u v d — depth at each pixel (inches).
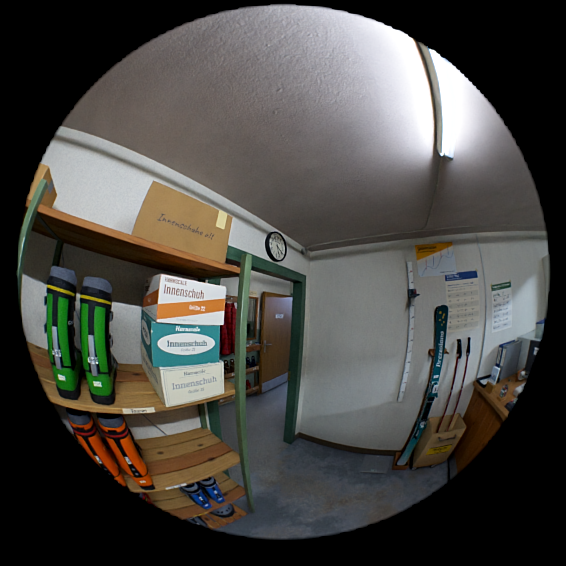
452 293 36.33
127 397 8.79
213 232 21.29
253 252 44.45
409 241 49.38
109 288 10.80
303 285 65.47
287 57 7.07
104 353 8.06
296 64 8.08
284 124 17.98
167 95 9.24
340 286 62.77
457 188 19.59
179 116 13.76
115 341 15.35
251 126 18.26
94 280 8.78
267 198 37.59
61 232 5.66
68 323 5.29
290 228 52.85
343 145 20.67
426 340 39.15
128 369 14.54
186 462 11.07
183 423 20.51
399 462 20.38
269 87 11.70
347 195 33.76
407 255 49.27
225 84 10.45
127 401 8.17
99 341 7.87
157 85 6.72
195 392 14.32
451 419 18.25
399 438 30.26
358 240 57.30
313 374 60.45
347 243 61.11
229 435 50.89
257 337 113.43
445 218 31.64
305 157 24.54
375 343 50.11
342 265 63.95
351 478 22.09
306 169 27.52
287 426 52.65
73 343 5.52
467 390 20.99
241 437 16.82
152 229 14.42
